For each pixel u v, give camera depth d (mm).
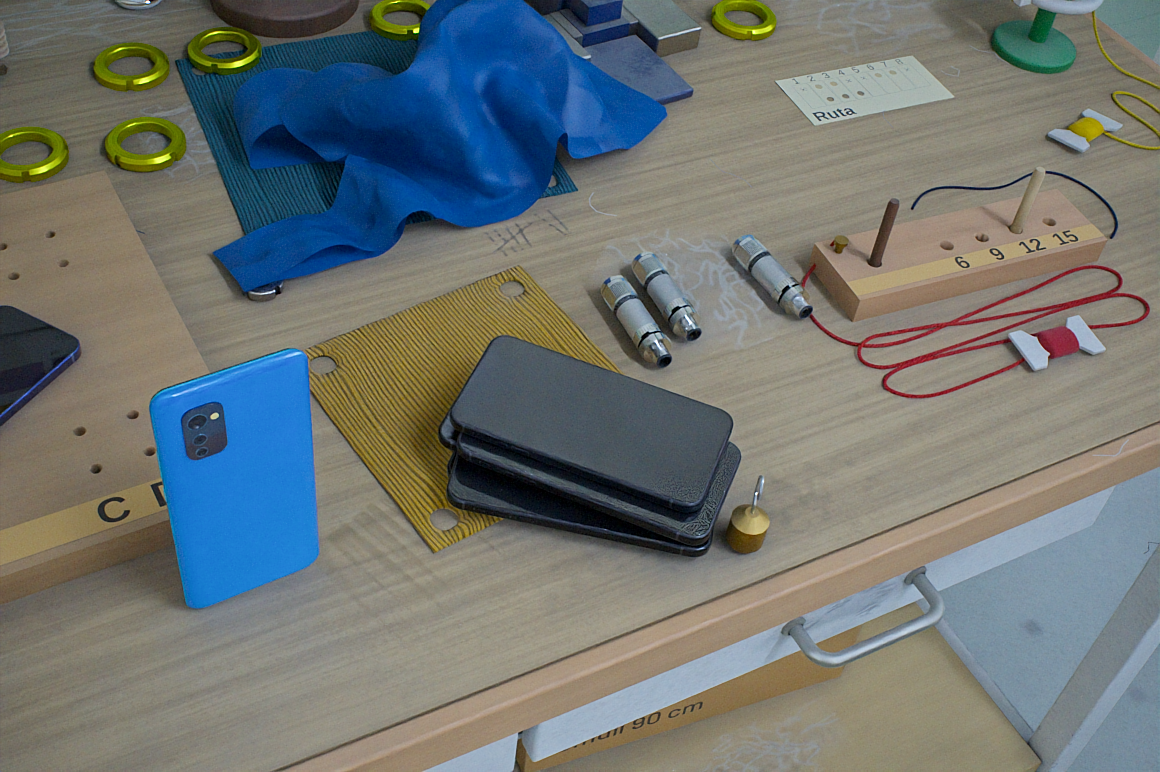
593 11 1096
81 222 888
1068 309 960
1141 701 1777
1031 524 971
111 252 871
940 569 948
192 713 683
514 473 769
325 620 728
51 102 1006
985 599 1865
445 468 804
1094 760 1710
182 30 1084
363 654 716
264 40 1086
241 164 975
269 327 871
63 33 1066
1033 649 1817
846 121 1089
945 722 1529
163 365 810
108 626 712
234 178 964
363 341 868
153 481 751
